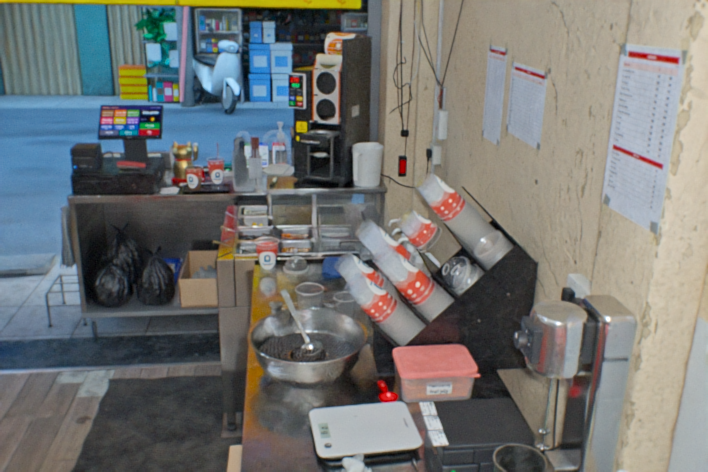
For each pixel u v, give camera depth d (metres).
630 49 1.245
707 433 1.203
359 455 1.585
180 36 11.085
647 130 1.194
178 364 3.578
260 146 4.144
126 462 2.828
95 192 3.572
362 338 1.994
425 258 2.028
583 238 1.684
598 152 1.597
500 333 1.981
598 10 1.582
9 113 10.575
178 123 10.048
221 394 3.317
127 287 3.823
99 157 3.667
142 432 3.021
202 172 3.847
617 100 1.296
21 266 4.655
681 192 1.143
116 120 3.629
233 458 2.131
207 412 3.173
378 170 3.116
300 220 3.273
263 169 3.311
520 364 2.022
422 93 3.197
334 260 2.771
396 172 3.347
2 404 3.211
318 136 2.950
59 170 7.337
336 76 2.980
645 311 1.216
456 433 1.479
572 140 1.735
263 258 2.651
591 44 1.621
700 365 1.219
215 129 9.666
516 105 2.127
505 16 2.215
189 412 3.171
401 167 3.308
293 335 2.101
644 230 1.214
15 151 8.144
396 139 3.294
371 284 1.932
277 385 1.916
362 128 3.212
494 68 2.328
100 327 3.958
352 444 1.630
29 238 5.336
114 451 2.893
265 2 4.902
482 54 2.467
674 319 1.221
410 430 1.687
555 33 1.826
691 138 1.114
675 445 1.301
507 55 2.204
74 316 4.084
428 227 1.999
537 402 2.005
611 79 1.528
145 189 3.597
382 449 1.615
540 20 1.927
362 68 3.111
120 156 4.073
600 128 1.585
